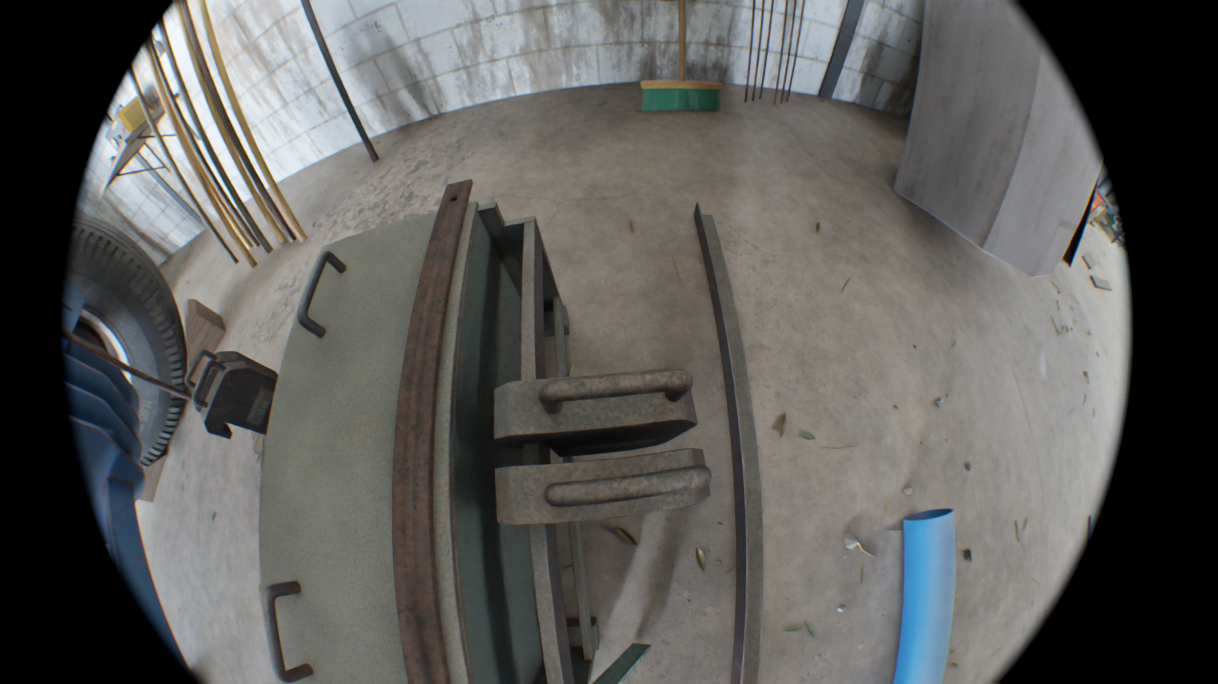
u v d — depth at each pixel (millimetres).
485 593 234
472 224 366
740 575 405
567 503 179
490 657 196
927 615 244
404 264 346
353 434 254
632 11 917
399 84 1065
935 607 241
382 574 194
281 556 190
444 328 300
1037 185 289
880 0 630
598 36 1018
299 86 881
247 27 497
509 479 224
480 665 176
